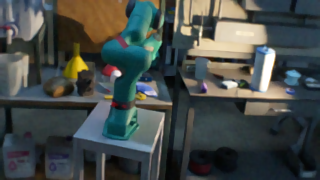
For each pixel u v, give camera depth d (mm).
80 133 1722
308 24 2659
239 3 2499
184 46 2576
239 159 2844
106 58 1697
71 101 2083
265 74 2306
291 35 2555
